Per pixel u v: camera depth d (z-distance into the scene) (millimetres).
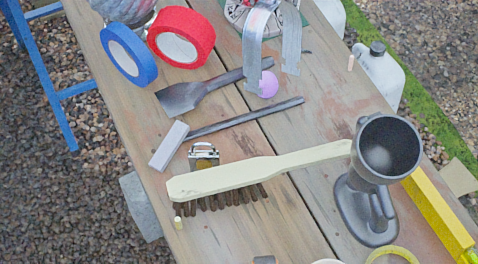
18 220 1919
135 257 1852
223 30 1322
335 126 1197
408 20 2306
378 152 1002
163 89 1236
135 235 1887
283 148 1174
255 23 891
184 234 1089
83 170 2003
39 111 2121
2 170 2012
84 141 2056
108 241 1878
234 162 1085
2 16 2345
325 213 1105
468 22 2297
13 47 2263
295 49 969
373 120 932
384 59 1897
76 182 1981
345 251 1069
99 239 1887
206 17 1341
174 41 1276
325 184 1134
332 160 1096
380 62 1893
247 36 899
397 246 1056
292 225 1095
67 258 1854
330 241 1079
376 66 1892
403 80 1917
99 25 1335
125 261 1846
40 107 2135
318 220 1099
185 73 1266
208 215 1107
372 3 2351
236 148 1175
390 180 913
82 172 2004
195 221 1102
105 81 1259
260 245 1077
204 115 1214
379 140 995
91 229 1898
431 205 1057
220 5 1356
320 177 1142
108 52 1241
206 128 1184
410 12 2326
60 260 1850
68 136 1980
